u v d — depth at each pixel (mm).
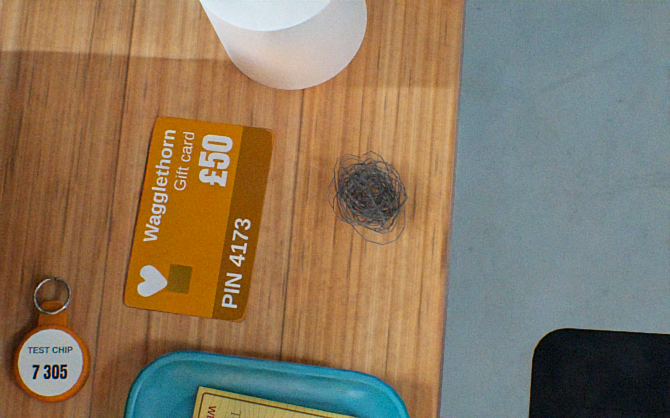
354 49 668
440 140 663
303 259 658
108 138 679
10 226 675
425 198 658
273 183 666
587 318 1577
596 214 1599
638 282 1579
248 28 598
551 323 1580
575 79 1631
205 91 678
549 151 1618
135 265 664
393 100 669
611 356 1558
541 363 1568
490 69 1643
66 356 654
